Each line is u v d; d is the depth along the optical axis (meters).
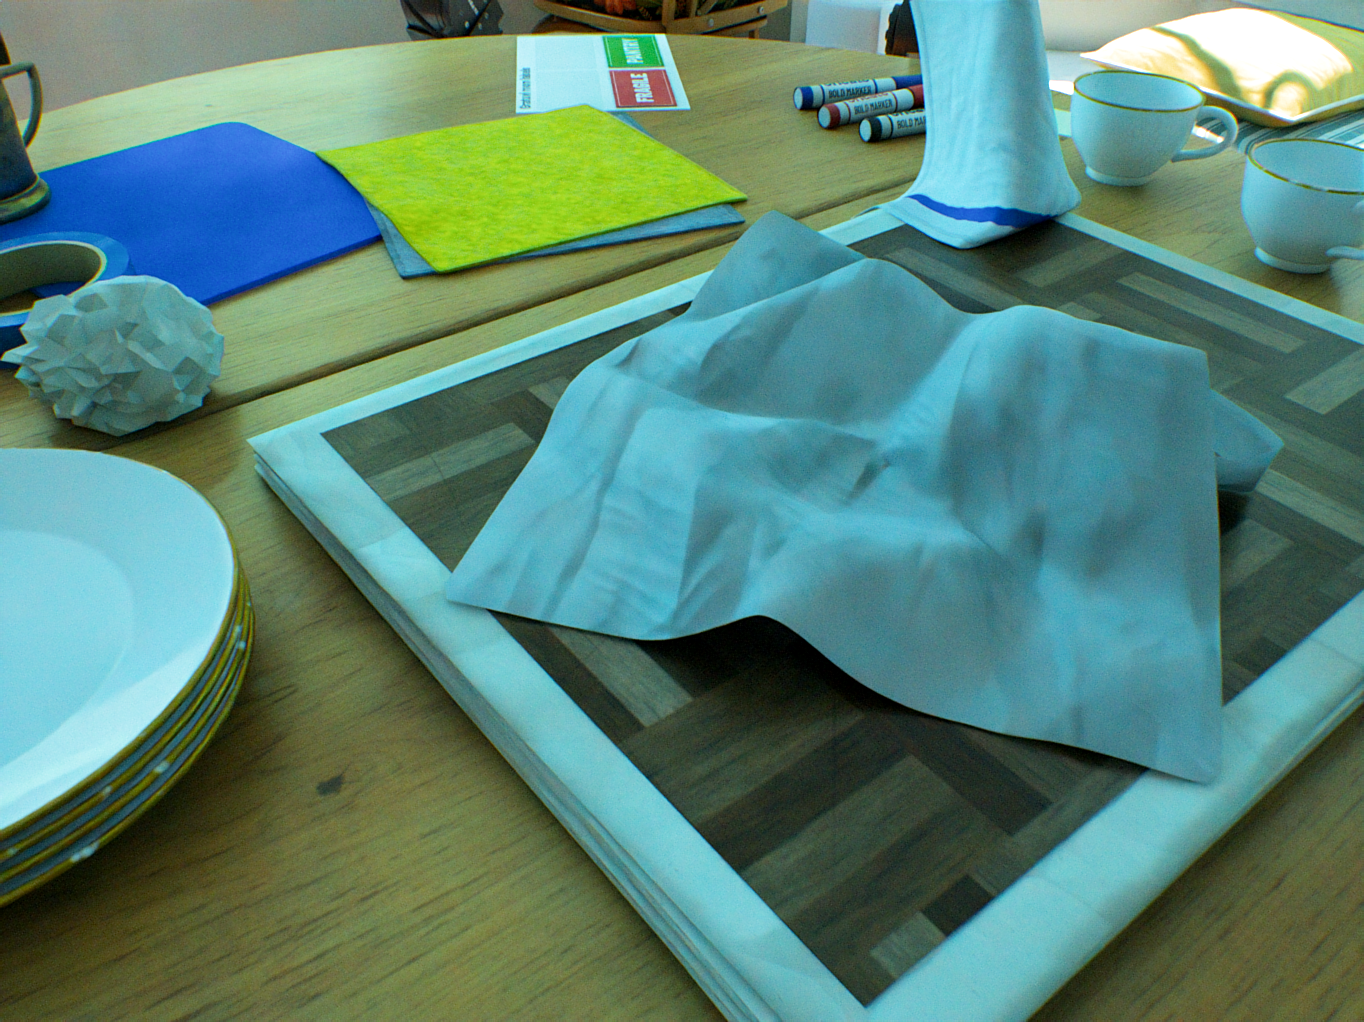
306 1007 0.317
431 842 0.360
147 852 0.356
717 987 0.313
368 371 0.588
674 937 0.324
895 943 0.310
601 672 0.389
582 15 1.946
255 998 0.319
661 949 0.332
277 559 0.468
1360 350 0.575
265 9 1.948
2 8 1.714
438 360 0.598
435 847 0.359
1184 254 0.715
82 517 0.433
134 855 0.355
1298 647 0.405
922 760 0.361
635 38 1.072
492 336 0.619
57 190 0.758
